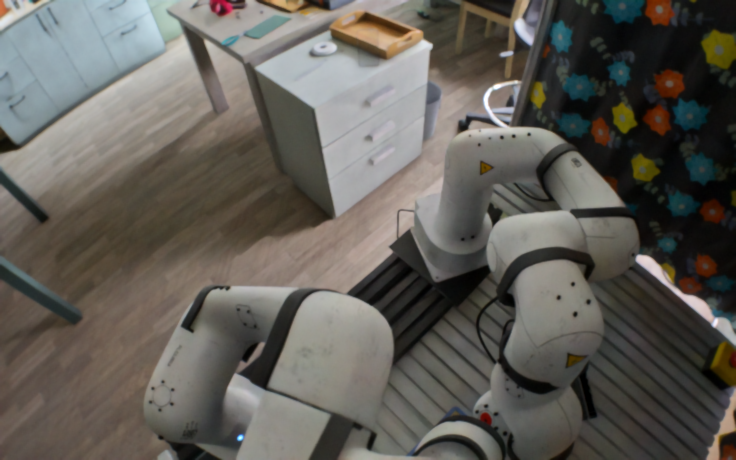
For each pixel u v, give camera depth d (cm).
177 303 157.9
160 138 217.0
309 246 173.1
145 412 31.6
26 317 151.4
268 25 142.7
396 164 182.6
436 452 30.0
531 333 29.8
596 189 39.6
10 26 167.8
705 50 42.4
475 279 69.4
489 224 66.8
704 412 57.4
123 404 132.6
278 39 136.9
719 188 54.1
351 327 24.5
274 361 24.7
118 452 121.9
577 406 35.0
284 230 177.9
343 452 20.6
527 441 35.1
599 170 71.7
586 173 41.9
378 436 59.3
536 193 86.0
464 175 50.6
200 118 225.2
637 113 57.7
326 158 141.1
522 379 32.9
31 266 167.8
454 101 227.6
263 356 25.6
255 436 21.2
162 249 173.0
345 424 20.8
